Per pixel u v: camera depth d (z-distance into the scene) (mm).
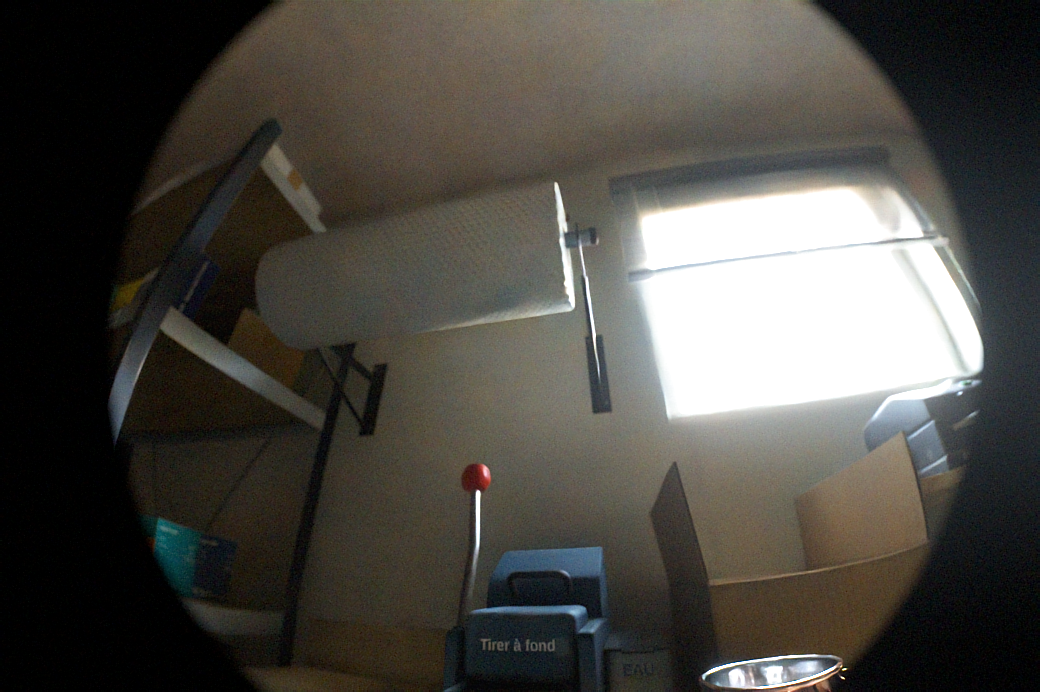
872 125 1065
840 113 1048
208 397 776
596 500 695
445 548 702
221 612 517
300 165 1180
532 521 698
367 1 810
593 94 1043
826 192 918
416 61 949
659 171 1046
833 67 929
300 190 1038
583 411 790
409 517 746
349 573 708
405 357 961
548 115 1093
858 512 404
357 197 1303
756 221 918
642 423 752
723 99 1045
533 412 812
